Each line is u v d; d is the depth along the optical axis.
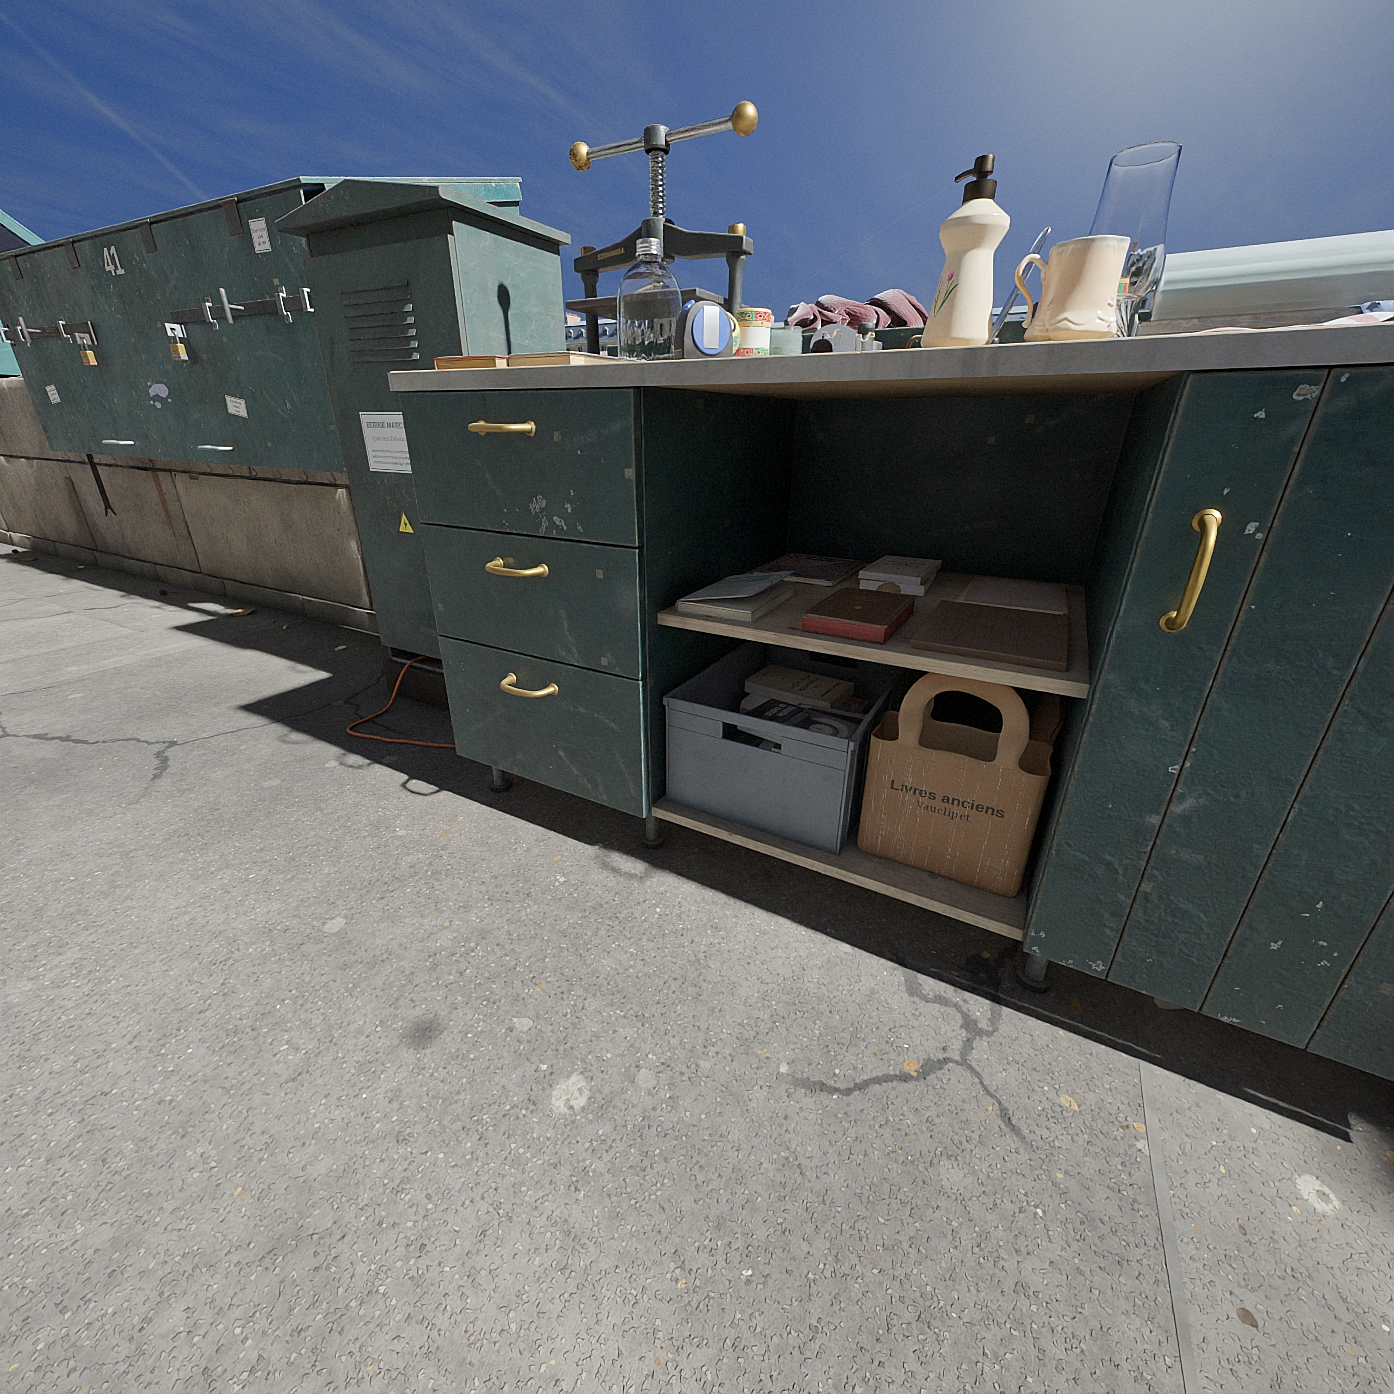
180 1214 0.635
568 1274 0.590
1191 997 0.734
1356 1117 0.733
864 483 1.282
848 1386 0.525
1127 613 0.635
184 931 0.979
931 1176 0.668
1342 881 0.625
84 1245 0.613
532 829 1.224
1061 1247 0.613
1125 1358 0.544
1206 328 0.830
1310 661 0.580
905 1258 0.603
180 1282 0.587
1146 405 0.824
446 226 1.223
